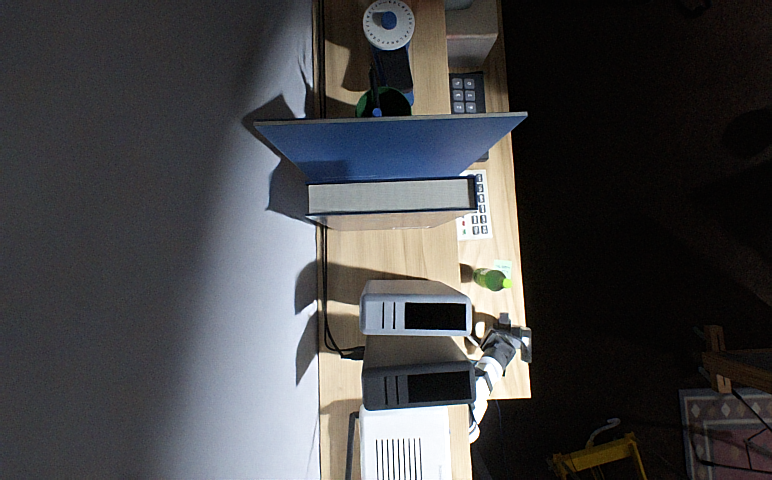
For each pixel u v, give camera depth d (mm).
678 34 1911
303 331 413
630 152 1848
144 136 141
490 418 1721
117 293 124
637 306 1770
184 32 174
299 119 241
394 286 404
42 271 97
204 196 189
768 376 1345
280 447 308
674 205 1819
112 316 121
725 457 1693
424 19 542
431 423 452
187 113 175
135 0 139
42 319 96
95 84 117
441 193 280
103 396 116
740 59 1895
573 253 1797
